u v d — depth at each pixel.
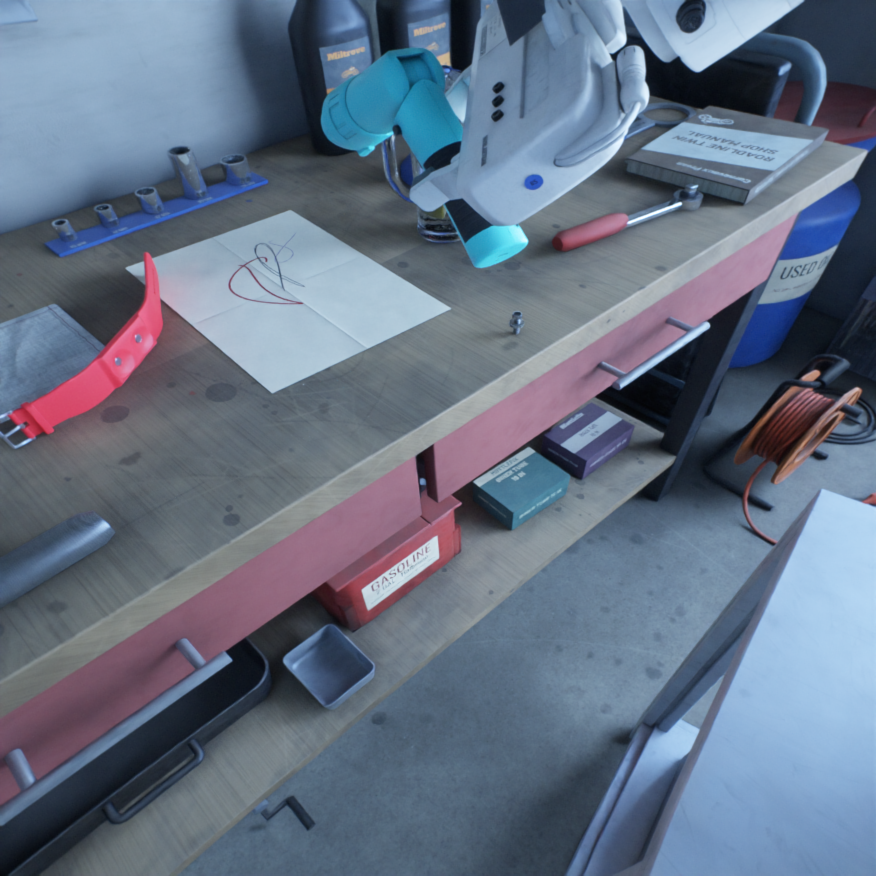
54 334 0.683
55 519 0.525
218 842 1.133
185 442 0.577
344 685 1.105
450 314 0.693
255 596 0.599
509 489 1.286
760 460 1.661
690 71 1.055
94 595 0.478
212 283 0.740
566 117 0.297
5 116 0.763
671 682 0.952
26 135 0.784
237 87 0.902
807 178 0.860
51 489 0.545
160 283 0.742
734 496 1.587
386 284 0.732
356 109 0.430
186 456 0.566
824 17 1.635
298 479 0.545
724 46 0.321
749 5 0.301
